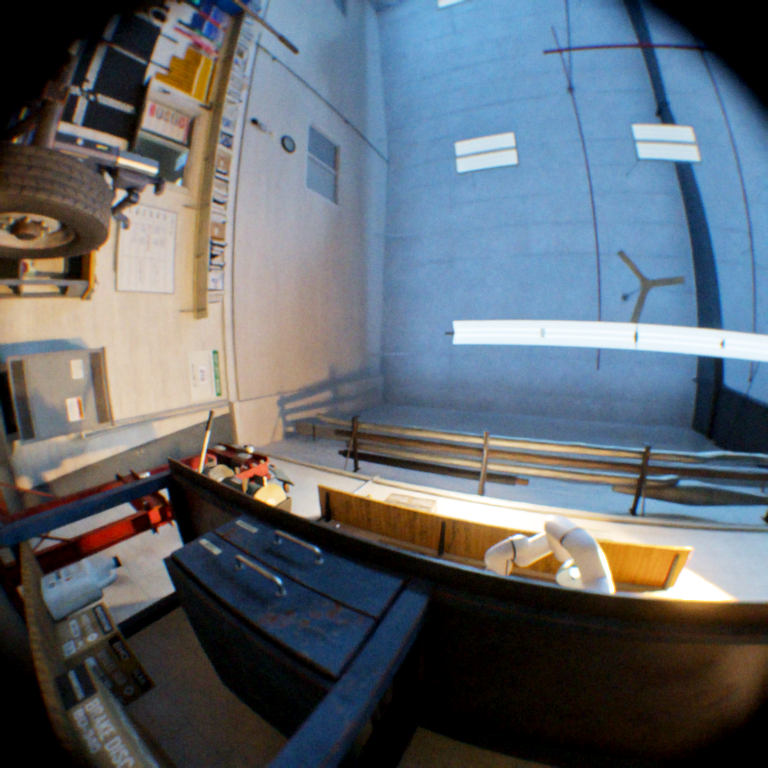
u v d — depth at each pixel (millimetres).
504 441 2474
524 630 490
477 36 4518
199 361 3279
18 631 482
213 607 469
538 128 4937
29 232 601
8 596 541
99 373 1842
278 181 3897
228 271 3434
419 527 1711
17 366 1243
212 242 2921
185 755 470
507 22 4032
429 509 1779
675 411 4393
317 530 711
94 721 214
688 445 3450
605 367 5045
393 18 5080
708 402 3682
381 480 2726
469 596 520
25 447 1584
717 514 1703
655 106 3469
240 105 2679
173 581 584
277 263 4199
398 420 5736
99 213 735
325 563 613
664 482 1857
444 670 609
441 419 5726
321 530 703
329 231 5186
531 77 4511
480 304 6135
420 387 6965
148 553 1454
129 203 1613
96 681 292
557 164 4931
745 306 3429
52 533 1378
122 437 2476
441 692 632
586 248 4963
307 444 4314
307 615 461
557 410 5564
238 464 1342
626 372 4847
